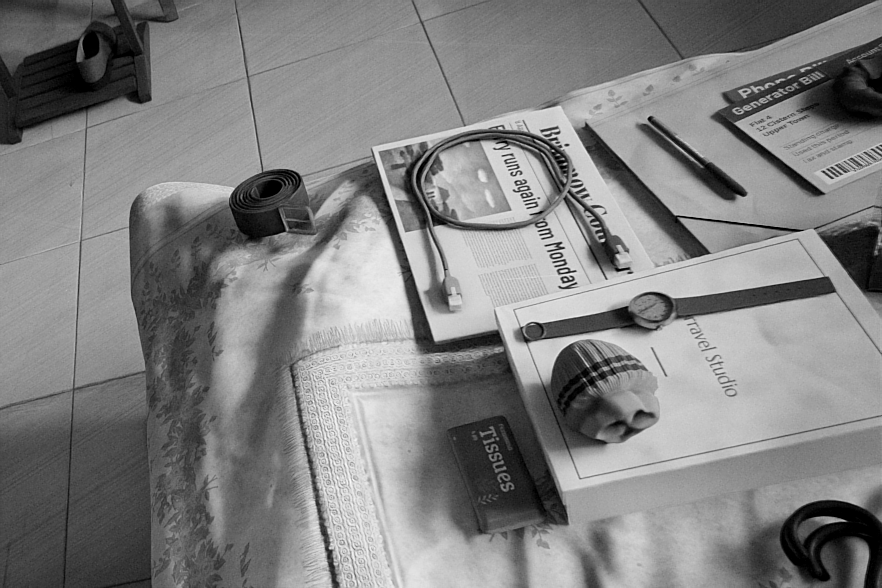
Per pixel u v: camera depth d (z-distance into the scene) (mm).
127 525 1499
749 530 706
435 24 2099
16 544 1547
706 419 710
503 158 1021
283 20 2317
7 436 1711
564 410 722
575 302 818
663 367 751
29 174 2243
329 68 2123
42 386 1766
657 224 918
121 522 1507
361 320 911
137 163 2129
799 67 968
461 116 1874
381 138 1908
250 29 2340
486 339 894
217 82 2234
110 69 2321
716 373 732
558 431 744
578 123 1041
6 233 2119
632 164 963
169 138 2151
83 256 1975
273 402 899
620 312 790
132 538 1480
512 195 981
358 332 902
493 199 983
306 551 773
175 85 2286
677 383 737
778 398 703
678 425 715
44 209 2131
